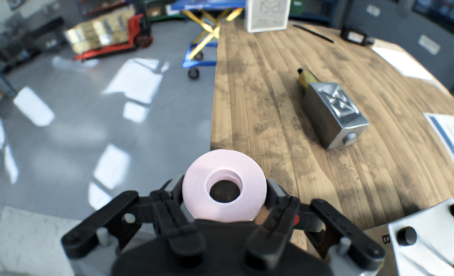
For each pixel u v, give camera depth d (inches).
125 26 78.52
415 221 3.03
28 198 35.30
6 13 87.80
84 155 46.30
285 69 10.93
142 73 73.85
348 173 6.11
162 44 94.25
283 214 2.92
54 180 40.23
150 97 62.08
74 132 52.73
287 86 9.72
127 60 84.71
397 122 7.76
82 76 79.69
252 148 7.13
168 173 42.67
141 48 93.58
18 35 102.43
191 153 46.29
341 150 6.83
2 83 108.98
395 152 6.49
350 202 5.35
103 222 2.47
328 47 13.80
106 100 63.07
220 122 8.08
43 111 62.97
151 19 121.30
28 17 103.11
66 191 38.30
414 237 2.55
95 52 85.56
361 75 10.87
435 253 2.22
